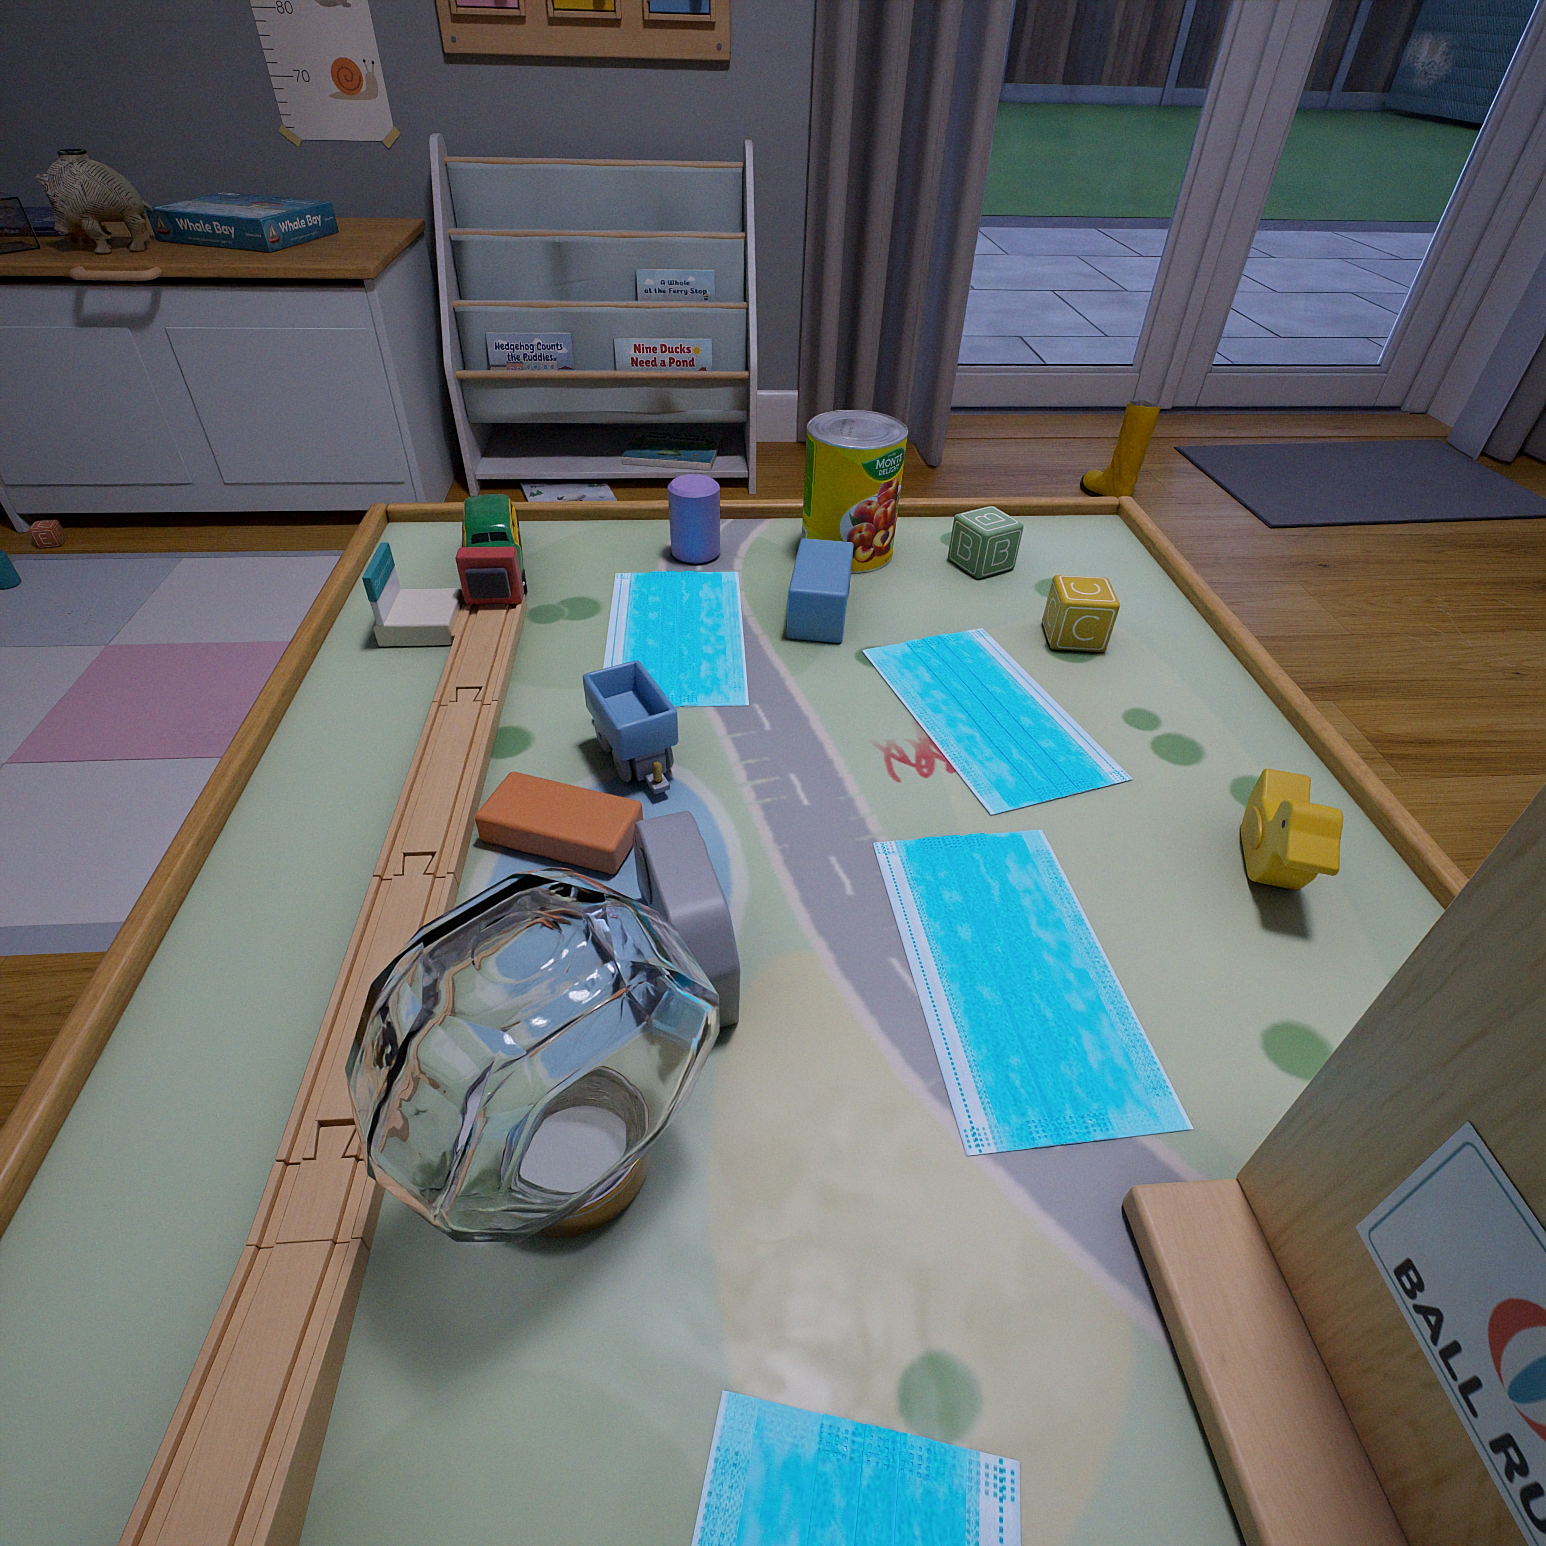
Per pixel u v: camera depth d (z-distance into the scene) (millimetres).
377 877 447
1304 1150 300
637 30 1700
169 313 1551
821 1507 274
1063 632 628
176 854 456
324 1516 271
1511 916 220
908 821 504
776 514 787
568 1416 291
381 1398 294
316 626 620
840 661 623
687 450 2020
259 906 447
